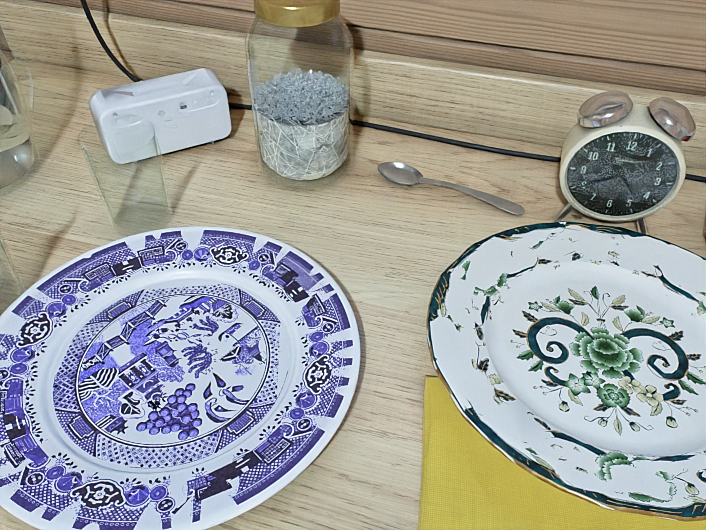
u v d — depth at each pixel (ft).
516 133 2.221
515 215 1.951
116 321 1.588
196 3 2.302
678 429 1.381
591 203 1.848
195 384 1.457
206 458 1.326
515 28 2.047
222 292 1.663
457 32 2.106
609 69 2.054
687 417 1.404
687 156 2.111
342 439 1.395
